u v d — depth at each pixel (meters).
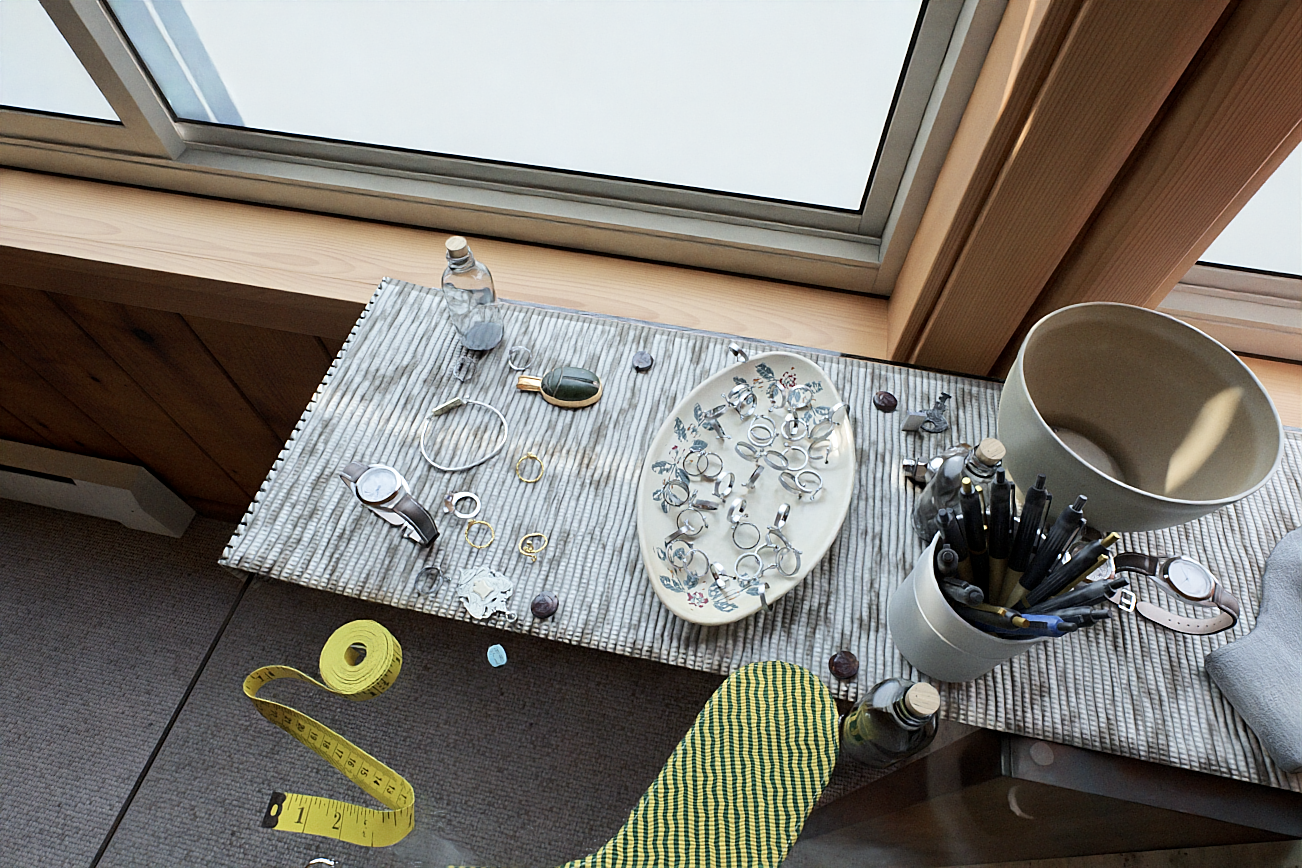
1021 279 0.512
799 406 0.548
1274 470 0.411
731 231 0.695
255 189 0.740
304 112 0.703
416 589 0.473
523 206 0.711
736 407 0.535
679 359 0.584
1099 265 0.489
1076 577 0.373
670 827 0.398
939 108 0.528
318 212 0.749
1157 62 0.376
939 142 0.550
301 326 0.752
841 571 0.485
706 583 0.473
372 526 0.497
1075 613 0.346
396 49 0.626
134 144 0.730
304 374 0.857
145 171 0.749
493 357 0.582
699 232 0.694
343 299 0.680
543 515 0.505
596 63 0.601
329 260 0.708
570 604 0.469
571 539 0.495
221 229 0.732
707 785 0.410
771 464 0.504
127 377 0.959
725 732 0.426
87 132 0.729
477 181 0.721
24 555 1.303
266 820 0.398
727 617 0.443
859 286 0.689
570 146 0.676
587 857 0.390
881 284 0.681
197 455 1.139
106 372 0.959
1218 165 0.417
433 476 0.520
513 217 0.703
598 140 0.665
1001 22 0.462
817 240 0.690
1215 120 0.395
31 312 0.864
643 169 0.682
